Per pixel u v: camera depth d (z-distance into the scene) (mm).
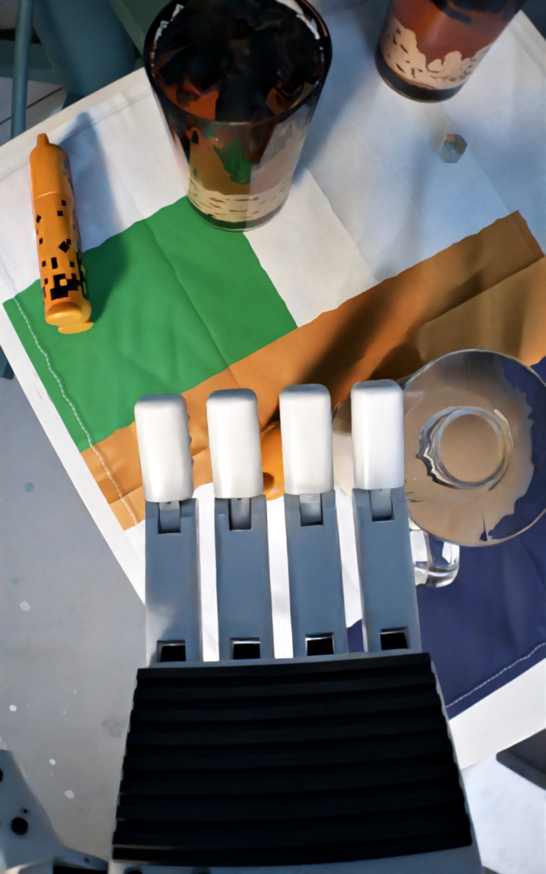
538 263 390
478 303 387
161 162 382
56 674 1205
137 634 1216
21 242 376
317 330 382
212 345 379
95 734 1204
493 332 387
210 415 191
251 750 143
